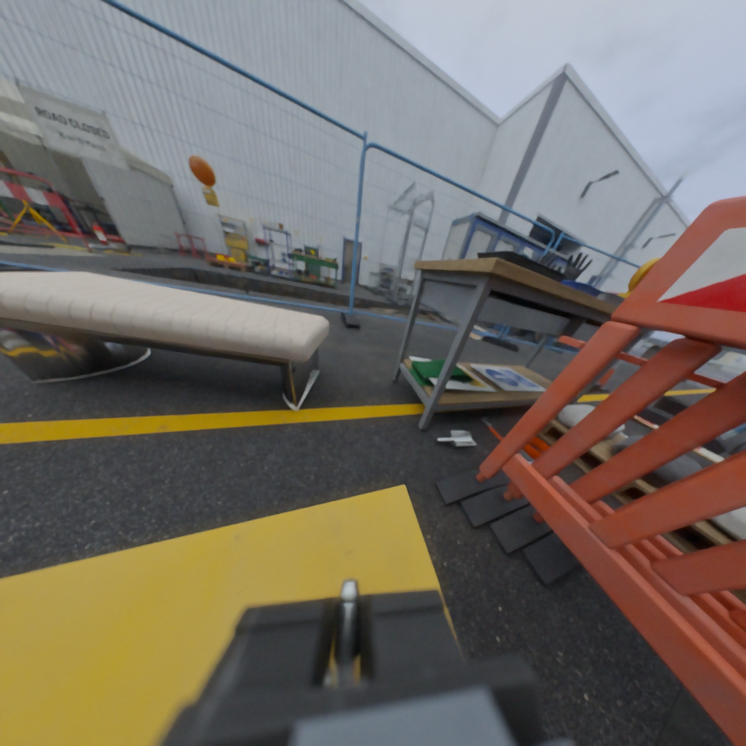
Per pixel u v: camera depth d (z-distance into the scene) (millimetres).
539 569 562
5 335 668
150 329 665
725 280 284
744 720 267
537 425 544
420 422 1021
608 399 450
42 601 90
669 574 367
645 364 398
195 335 689
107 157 1349
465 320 690
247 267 5386
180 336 688
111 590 97
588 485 530
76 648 82
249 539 127
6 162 4254
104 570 102
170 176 5825
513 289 654
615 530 396
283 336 744
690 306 313
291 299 3336
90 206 5655
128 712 74
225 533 127
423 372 1052
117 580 101
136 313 652
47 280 699
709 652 296
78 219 5180
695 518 308
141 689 78
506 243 6699
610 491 490
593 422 474
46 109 1180
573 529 463
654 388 385
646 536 357
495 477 809
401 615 50
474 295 648
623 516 385
